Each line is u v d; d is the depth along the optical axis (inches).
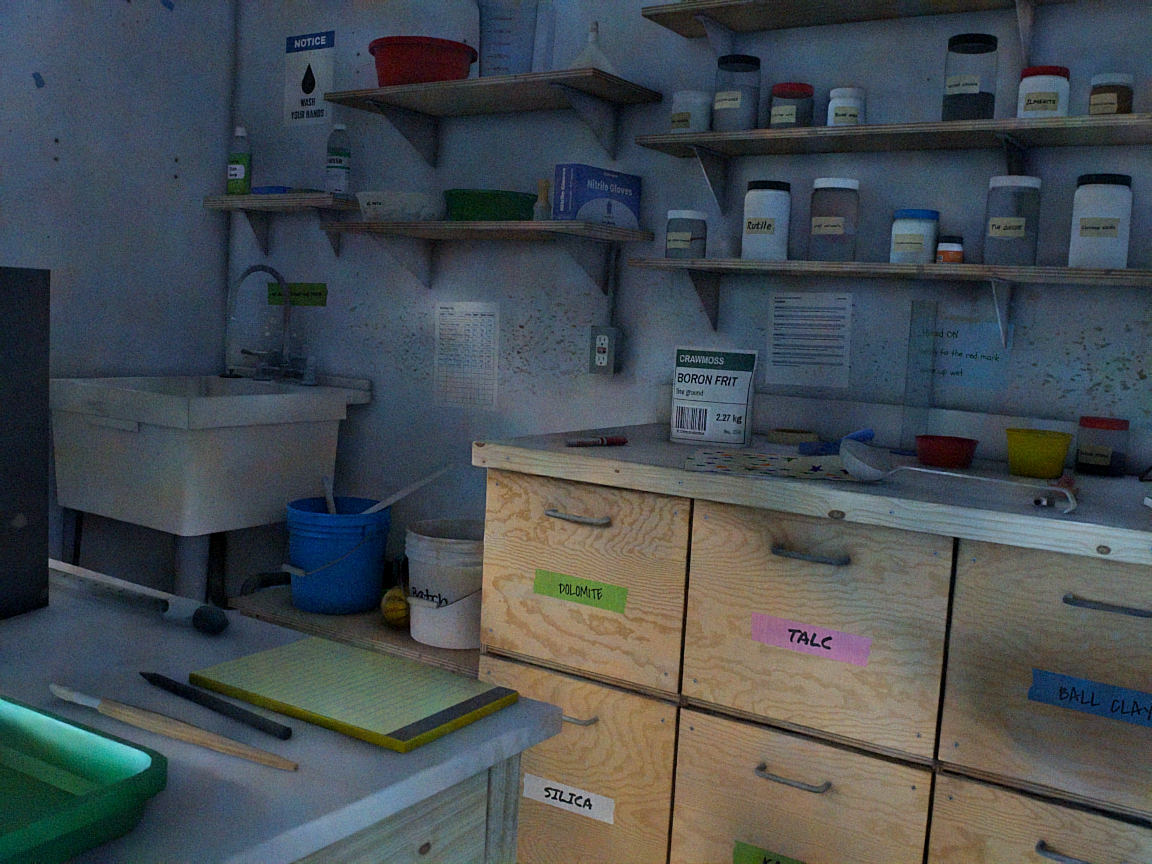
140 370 127.71
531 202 103.46
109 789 21.52
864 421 92.44
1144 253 80.82
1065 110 79.32
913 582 65.07
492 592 82.53
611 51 104.93
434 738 28.62
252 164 133.25
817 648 68.59
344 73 124.12
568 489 78.27
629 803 76.85
